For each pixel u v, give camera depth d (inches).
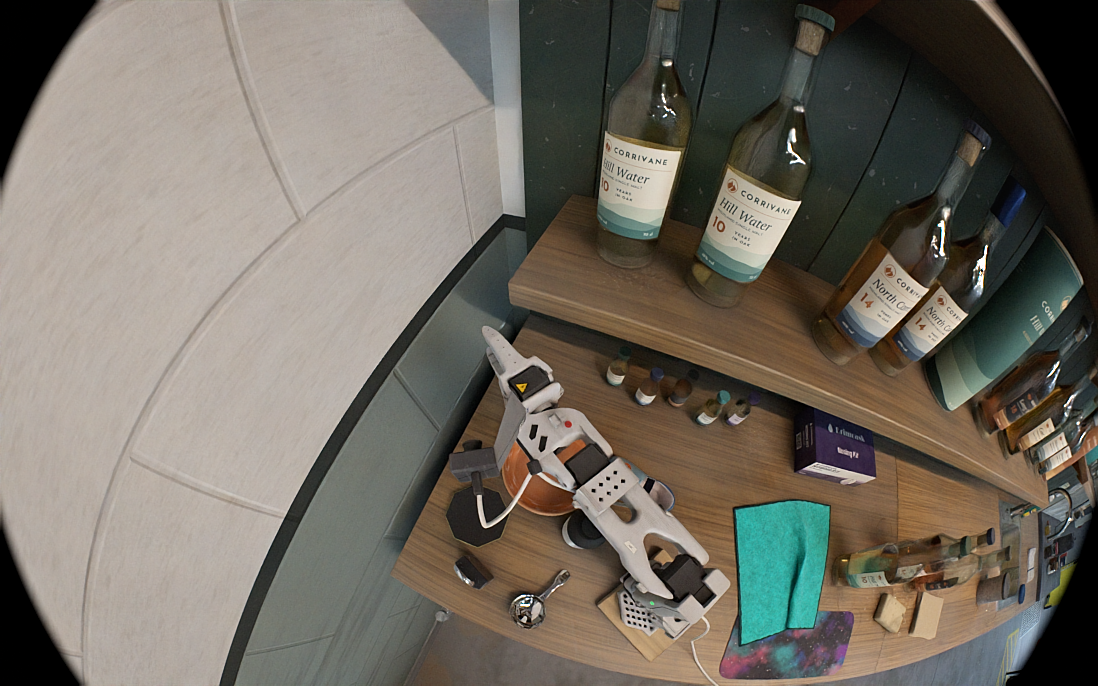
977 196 4.22
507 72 12.58
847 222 10.58
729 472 19.63
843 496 17.37
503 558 16.89
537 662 35.59
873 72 4.77
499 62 12.18
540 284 12.50
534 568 16.57
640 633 13.57
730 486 19.05
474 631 38.44
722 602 14.53
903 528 14.27
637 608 14.02
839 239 11.47
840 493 17.56
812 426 18.70
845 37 4.45
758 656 11.70
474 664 34.92
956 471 15.41
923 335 7.44
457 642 37.06
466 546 17.23
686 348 11.39
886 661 7.38
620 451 20.86
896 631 8.42
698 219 15.00
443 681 32.49
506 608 15.08
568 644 13.77
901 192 7.60
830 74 6.16
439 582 15.79
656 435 21.46
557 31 9.68
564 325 26.97
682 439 21.22
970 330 6.51
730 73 8.56
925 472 16.65
